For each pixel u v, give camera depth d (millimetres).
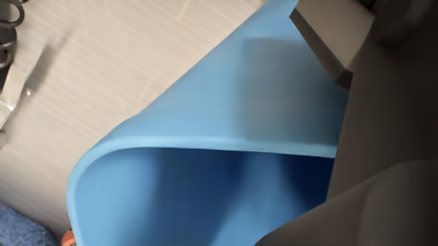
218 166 146
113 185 101
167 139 73
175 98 87
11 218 260
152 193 118
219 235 137
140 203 113
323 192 146
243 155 155
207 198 140
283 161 158
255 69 91
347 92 78
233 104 80
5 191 260
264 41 102
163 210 124
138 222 114
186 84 92
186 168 132
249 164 154
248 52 99
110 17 178
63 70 200
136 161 108
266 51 97
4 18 196
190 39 171
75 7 181
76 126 215
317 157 158
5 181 255
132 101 196
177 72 180
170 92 92
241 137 69
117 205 104
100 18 180
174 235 129
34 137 228
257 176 153
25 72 191
